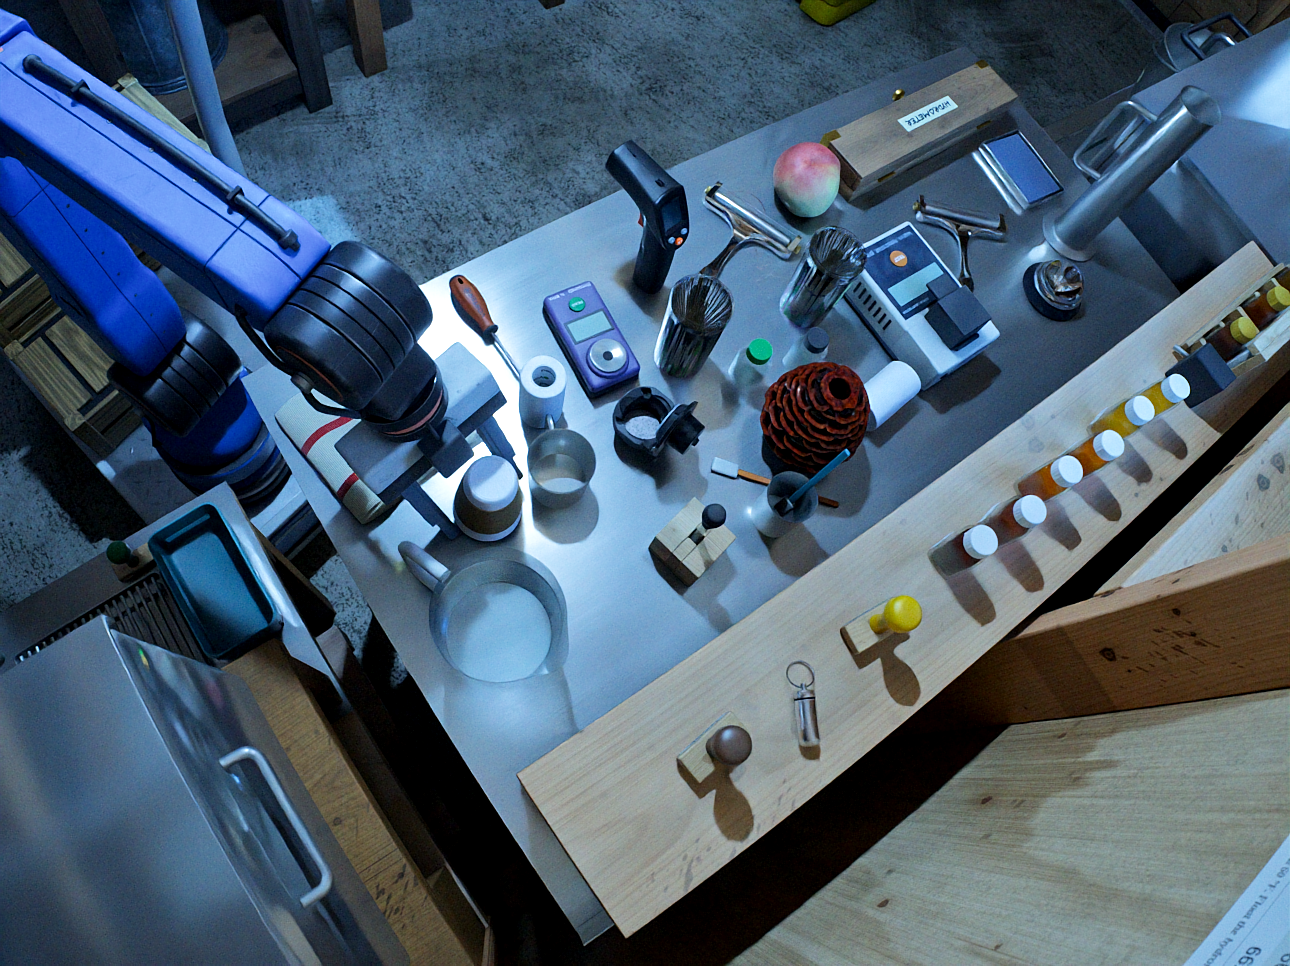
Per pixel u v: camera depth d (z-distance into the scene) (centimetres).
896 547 70.1
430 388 60.6
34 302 129.2
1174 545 63.8
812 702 63.2
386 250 188.7
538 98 209.2
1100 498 75.1
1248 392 82.7
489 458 71.7
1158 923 36.7
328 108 198.7
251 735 61.0
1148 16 267.4
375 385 53.9
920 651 67.6
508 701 76.2
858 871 69.7
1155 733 55.5
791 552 85.1
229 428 120.2
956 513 72.1
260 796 53.8
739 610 82.4
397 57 206.9
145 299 92.9
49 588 95.7
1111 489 75.6
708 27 226.9
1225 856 37.7
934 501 72.1
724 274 94.1
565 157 204.5
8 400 163.7
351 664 145.8
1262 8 234.3
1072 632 63.9
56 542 156.8
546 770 60.2
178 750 44.2
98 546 158.2
